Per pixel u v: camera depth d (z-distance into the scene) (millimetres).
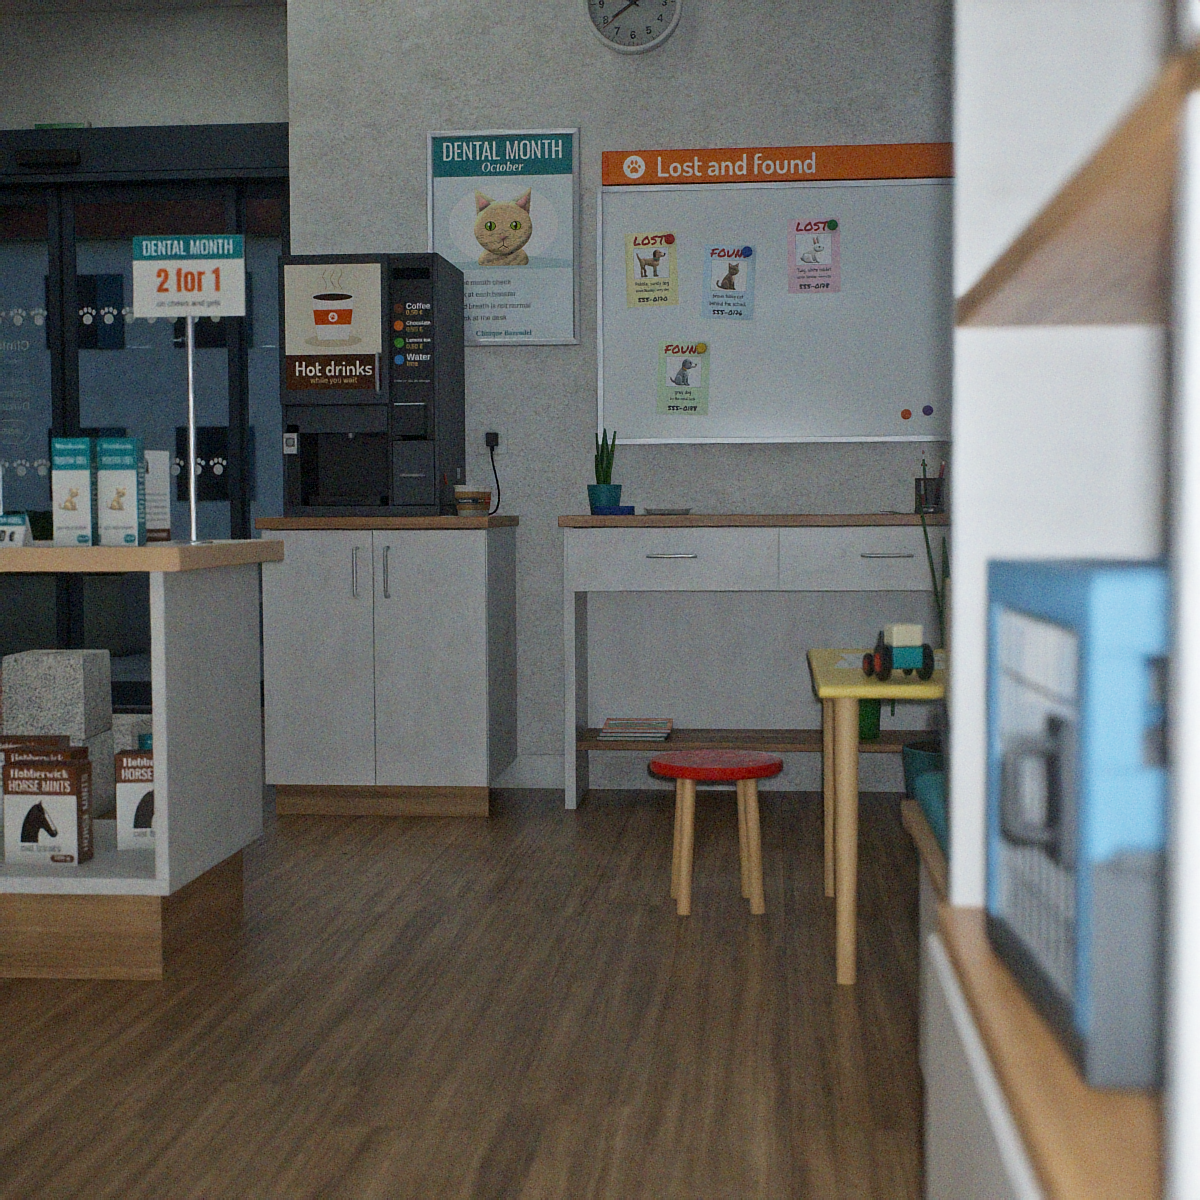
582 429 5079
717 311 4999
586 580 4731
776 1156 2227
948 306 4936
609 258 5023
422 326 4666
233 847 3379
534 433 5093
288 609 4632
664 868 3998
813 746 4732
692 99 4997
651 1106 2415
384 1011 2877
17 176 7107
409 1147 2265
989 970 1151
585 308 5059
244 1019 2836
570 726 4775
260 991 3000
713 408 5016
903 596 4991
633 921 3490
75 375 7217
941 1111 1248
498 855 4157
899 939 3333
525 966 3153
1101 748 888
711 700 5062
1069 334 1309
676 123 5005
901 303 4948
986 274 1133
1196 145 572
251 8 7124
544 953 3244
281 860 4113
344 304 4661
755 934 3379
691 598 5052
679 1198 2093
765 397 5000
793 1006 2892
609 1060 2616
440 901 3676
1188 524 584
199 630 3178
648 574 4713
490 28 5043
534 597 5119
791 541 4671
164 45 7169
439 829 4497
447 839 4361
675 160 4977
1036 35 1300
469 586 4581
